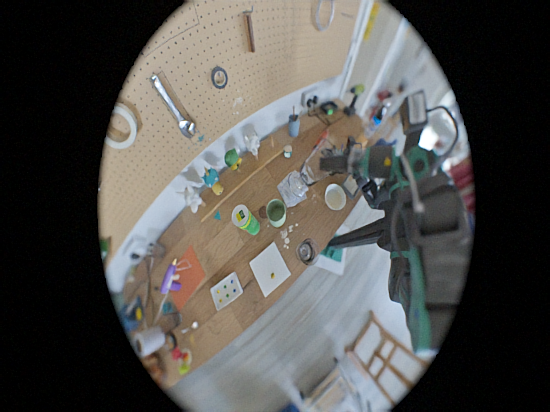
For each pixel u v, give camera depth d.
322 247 0.509
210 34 0.206
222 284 0.450
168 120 0.274
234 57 0.300
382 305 1.122
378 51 0.940
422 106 0.093
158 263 0.457
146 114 0.208
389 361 0.660
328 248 0.859
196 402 0.695
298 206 0.567
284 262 0.484
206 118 0.379
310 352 1.004
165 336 0.338
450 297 0.058
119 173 0.208
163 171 0.355
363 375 0.835
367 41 0.975
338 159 0.205
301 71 0.516
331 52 0.518
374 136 0.748
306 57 0.468
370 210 1.514
